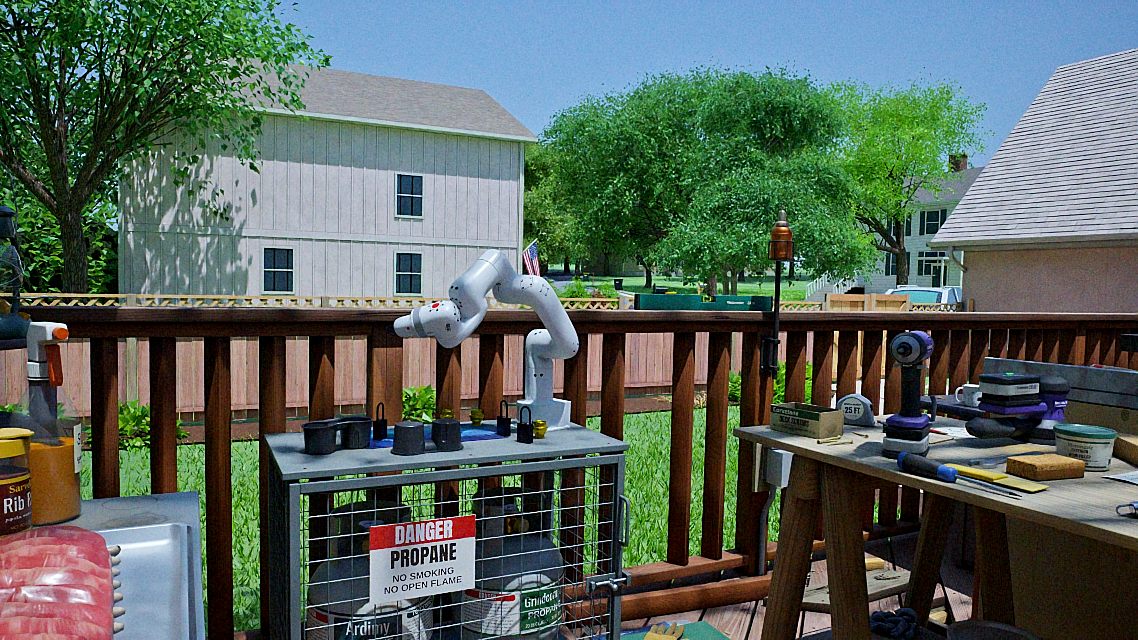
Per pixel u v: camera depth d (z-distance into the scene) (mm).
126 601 635
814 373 3012
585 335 2486
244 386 8826
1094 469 1295
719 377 2754
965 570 2934
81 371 8067
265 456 2080
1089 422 1658
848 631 1441
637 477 6628
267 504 2083
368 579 1806
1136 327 3998
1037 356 3628
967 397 2809
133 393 8273
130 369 8248
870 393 3128
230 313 1963
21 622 493
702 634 2301
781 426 1632
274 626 1996
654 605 2476
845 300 13071
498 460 1805
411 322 1859
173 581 677
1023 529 1794
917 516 3268
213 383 1997
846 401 1727
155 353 1941
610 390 2564
